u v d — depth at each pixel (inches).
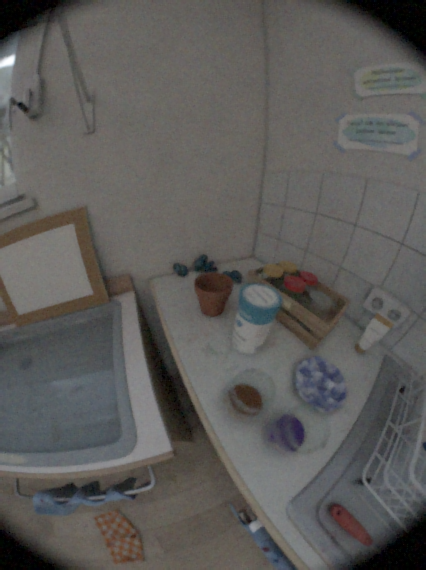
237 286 22.36
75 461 4.50
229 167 19.91
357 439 4.94
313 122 11.31
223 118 14.95
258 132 17.89
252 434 7.23
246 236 28.74
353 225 12.88
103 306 18.86
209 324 16.04
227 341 14.15
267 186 22.90
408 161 4.70
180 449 24.99
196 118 13.87
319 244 17.99
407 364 7.99
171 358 38.57
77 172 11.79
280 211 22.43
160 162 15.79
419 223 5.97
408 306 8.35
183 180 18.42
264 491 4.00
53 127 7.23
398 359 9.05
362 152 8.50
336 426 6.38
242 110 14.86
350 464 3.77
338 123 8.85
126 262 20.89
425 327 6.46
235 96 13.12
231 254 29.40
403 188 6.30
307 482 3.84
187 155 16.61
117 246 19.09
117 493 4.24
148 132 12.91
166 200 18.98
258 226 28.20
